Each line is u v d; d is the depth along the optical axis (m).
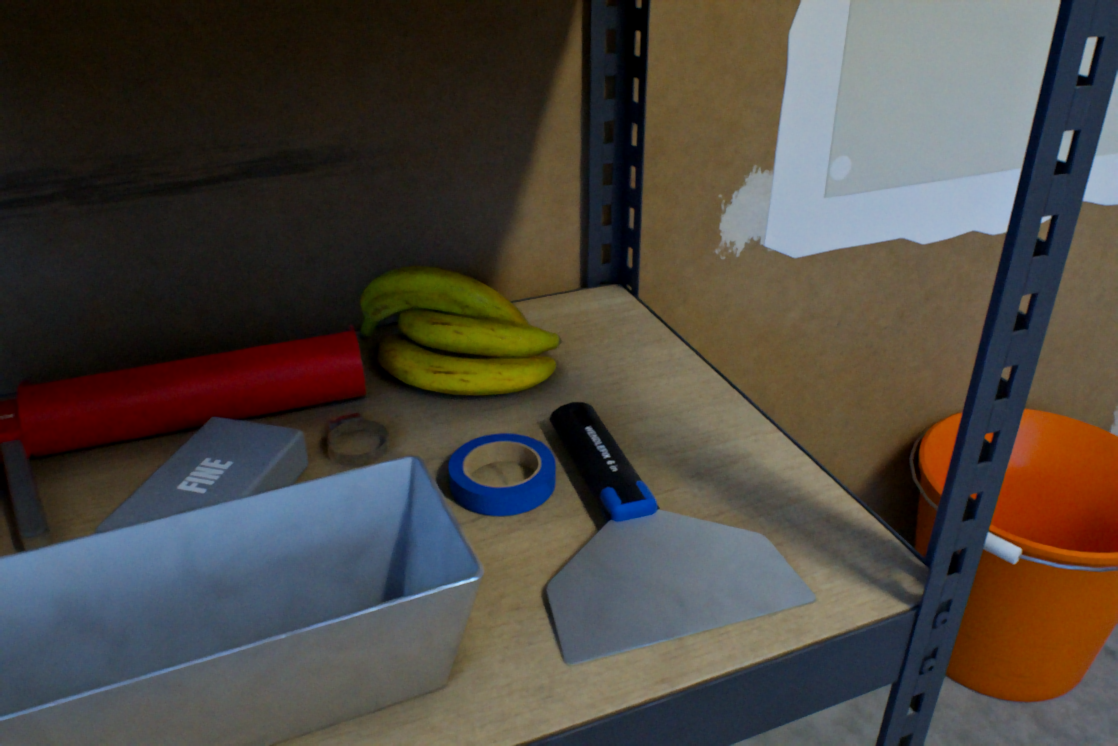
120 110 0.671
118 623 0.463
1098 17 0.366
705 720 0.492
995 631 1.057
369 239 0.792
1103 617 1.021
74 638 0.456
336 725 0.456
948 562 0.507
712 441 0.665
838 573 0.548
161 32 0.658
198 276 0.751
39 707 0.359
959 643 1.103
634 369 0.752
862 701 1.114
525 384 0.708
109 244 0.712
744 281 0.970
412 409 0.701
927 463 1.157
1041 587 0.993
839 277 1.019
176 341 0.769
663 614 0.516
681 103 0.845
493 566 0.554
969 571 0.520
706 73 0.840
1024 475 1.220
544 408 0.702
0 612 0.439
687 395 0.718
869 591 0.535
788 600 0.527
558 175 0.832
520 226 0.841
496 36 0.752
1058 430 1.180
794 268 0.988
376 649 0.427
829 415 1.117
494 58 0.760
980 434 0.464
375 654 0.429
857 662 0.523
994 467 0.482
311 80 0.713
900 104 0.937
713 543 0.560
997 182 1.042
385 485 0.502
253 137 0.717
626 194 0.847
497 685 0.478
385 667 0.440
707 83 0.845
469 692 0.474
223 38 0.676
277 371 0.664
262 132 0.718
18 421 0.621
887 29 0.889
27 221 0.682
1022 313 0.456
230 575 0.480
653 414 0.695
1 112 0.642
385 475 0.500
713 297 0.964
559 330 0.809
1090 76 0.394
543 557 0.561
